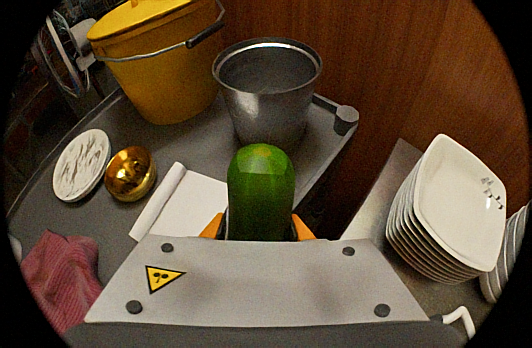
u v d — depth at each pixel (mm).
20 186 1387
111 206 318
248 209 128
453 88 237
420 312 59
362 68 332
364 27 276
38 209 315
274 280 85
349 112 348
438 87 256
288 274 89
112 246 283
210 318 63
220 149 364
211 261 95
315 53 278
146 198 324
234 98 259
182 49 288
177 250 100
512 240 151
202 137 379
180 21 251
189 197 319
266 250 106
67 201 303
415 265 216
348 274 87
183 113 386
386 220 284
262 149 126
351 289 78
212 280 83
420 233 199
